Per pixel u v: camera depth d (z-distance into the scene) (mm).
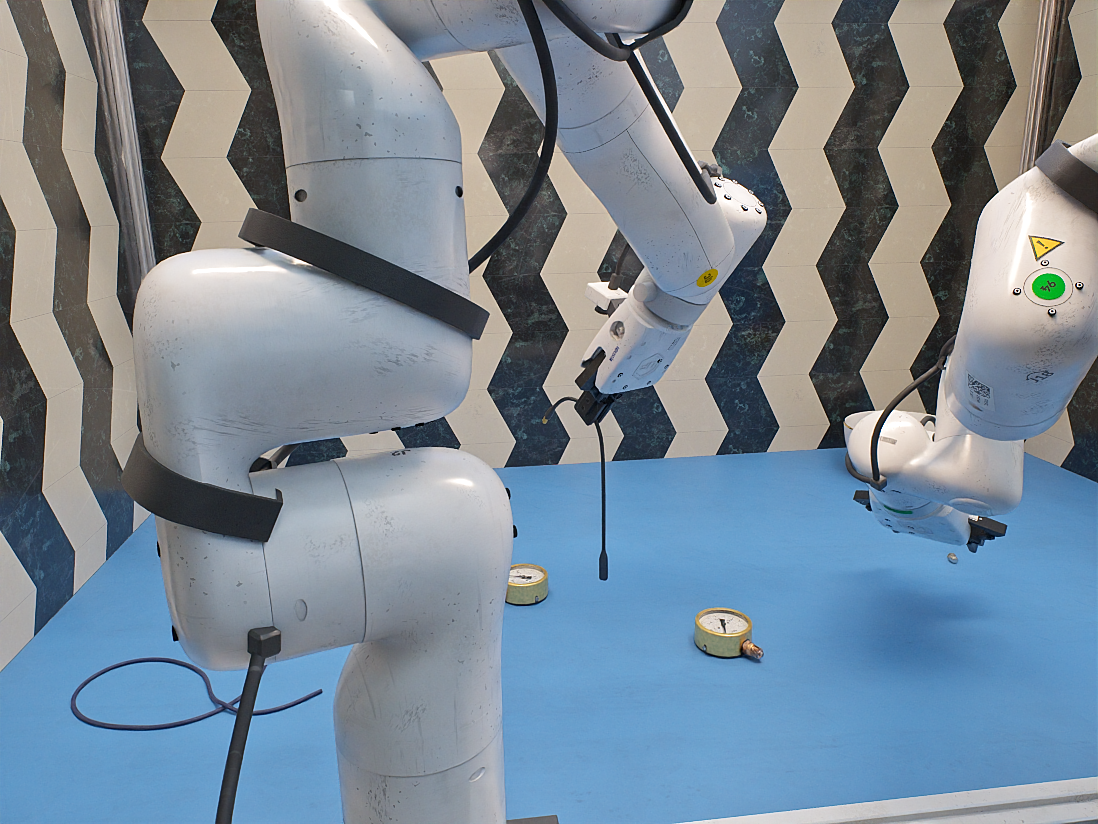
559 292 1446
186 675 859
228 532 341
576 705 793
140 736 760
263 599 353
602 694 810
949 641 892
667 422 1534
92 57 1187
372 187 350
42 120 1028
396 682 405
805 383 1548
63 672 869
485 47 403
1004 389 540
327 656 889
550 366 1478
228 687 835
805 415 1565
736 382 1531
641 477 1445
